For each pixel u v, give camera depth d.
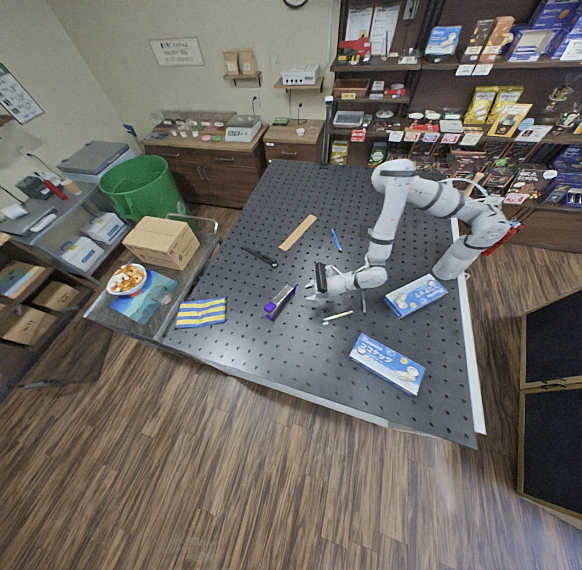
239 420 1.529
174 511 1.307
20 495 1.413
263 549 1.194
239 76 1.833
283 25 1.607
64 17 1.955
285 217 1.275
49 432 1.595
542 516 1.168
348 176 1.442
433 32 1.298
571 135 1.458
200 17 1.699
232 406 1.580
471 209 0.716
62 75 2.085
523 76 1.470
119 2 1.763
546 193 1.728
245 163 2.113
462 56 1.317
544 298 1.802
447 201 0.654
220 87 2.061
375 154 2.050
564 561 1.083
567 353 1.253
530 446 1.232
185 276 1.245
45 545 1.278
